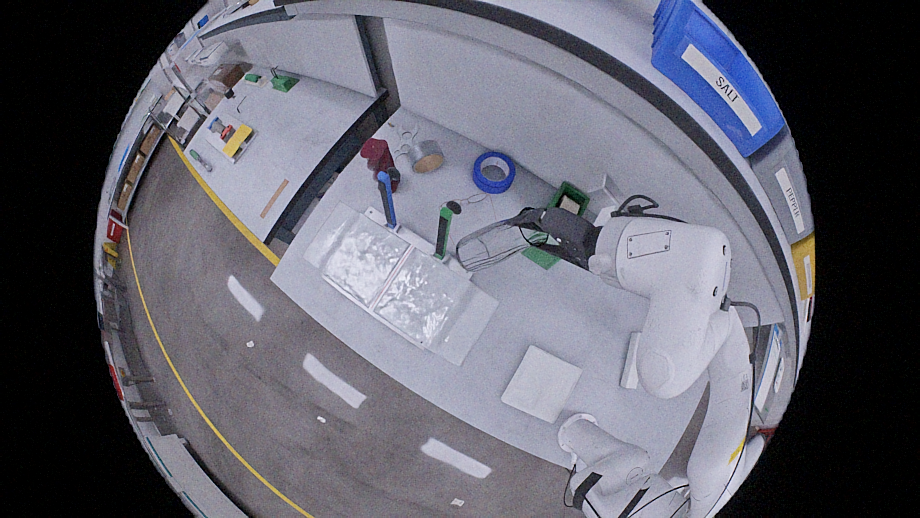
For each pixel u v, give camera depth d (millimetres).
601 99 423
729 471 79
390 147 814
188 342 1370
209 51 666
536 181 796
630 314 721
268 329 1422
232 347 1387
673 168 435
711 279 140
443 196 782
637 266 208
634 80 166
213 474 1121
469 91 620
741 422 109
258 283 1474
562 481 1257
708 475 103
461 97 657
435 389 682
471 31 225
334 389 1368
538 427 660
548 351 702
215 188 795
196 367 1336
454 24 224
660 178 486
